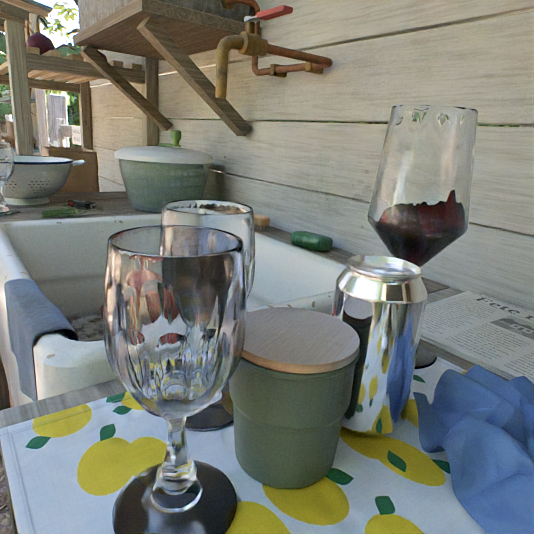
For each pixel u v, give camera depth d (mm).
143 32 902
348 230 866
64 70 1332
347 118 834
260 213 1105
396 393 305
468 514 259
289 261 761
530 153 583
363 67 790
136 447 294
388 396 303
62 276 877
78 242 879
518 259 610
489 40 608
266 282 826
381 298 284
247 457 268
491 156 625
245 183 1145
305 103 924
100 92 2053
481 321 540
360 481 278
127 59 1722
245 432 263
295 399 240
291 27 935
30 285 499
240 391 256
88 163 1474
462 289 683
